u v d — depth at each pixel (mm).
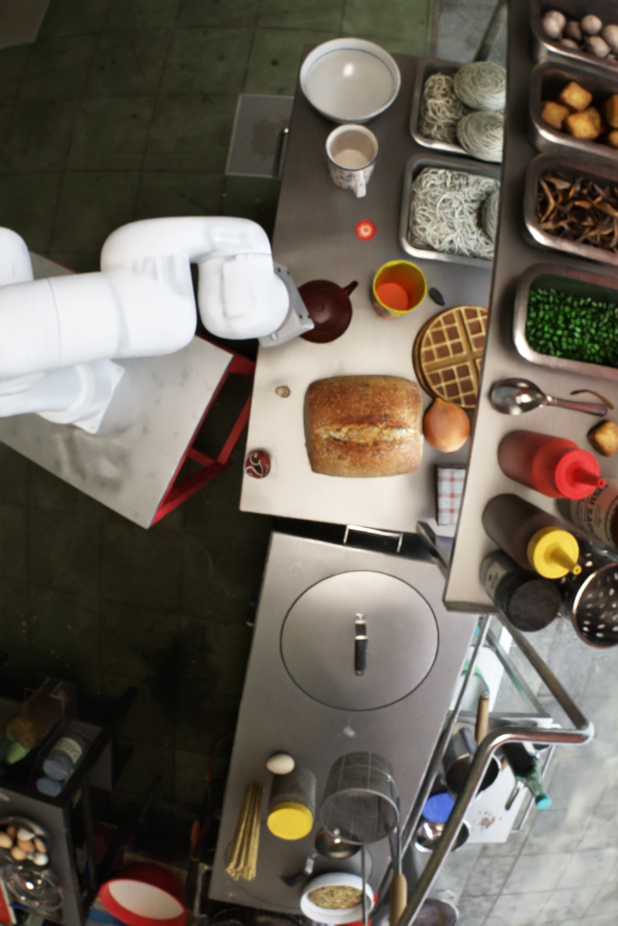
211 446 1655
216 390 867
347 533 1030
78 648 1770
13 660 1790
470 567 579
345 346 875
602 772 1805
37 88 1481
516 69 494
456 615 938
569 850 1873
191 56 1464
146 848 1912
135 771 1844
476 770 444
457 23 1420
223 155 1518
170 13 1435
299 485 910
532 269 469
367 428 788
